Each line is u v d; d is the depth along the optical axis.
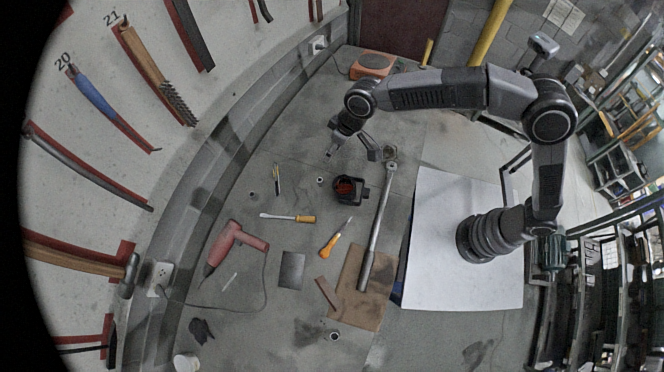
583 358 0.604
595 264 0.972
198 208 0.497
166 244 0.369
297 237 0.606
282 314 0.491
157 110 0.239
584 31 0.889
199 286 0.449
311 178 0.704
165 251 0.365
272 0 0.401
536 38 0.366
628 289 0.514
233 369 0.368
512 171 0.617
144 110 0.207
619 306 0.493
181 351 0.339
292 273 0.551
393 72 0.934
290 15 0.515
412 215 0.746
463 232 0.675
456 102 0.229
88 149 0.104
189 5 0.191
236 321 0.450
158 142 0.265
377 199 0.695
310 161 0.734
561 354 0.915
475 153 1.964
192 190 0.456
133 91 0.168
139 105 0.192
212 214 0.562
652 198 0.584
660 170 0.969
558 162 0.222
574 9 0.787
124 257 0.196
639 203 0.717
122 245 0.193
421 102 0.251
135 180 0.223
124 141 0.180
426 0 0.806
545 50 0.359
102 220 0.145
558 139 0.185
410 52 1.155
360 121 0.324
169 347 0.316
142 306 0.254
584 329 0.724
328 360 0.443
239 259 0.544
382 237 0.638
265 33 0.458
